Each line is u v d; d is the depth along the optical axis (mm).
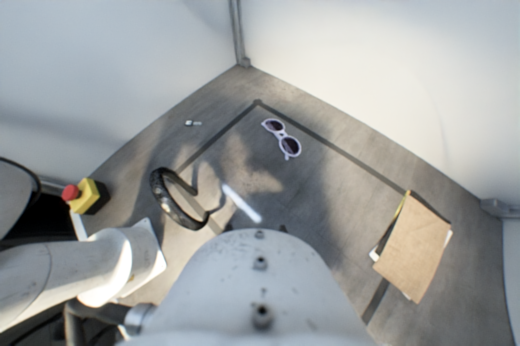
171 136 394
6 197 91
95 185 302
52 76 195
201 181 332
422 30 185
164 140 389
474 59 167
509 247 225
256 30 398
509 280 206
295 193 311
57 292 114
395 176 315
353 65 303
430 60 204
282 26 342
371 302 218
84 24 190
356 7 223
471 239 242
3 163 92
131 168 356
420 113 271
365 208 289
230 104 436
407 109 286
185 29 328
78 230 291
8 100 173
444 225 252
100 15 198
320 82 392
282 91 452
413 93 257
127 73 295
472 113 204
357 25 243
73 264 133
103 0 189
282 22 334
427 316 197
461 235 248
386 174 319
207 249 55
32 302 100
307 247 59
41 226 441
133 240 224
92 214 297
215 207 305
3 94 168
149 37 283
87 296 174
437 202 283
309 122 393
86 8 181
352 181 316
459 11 151
